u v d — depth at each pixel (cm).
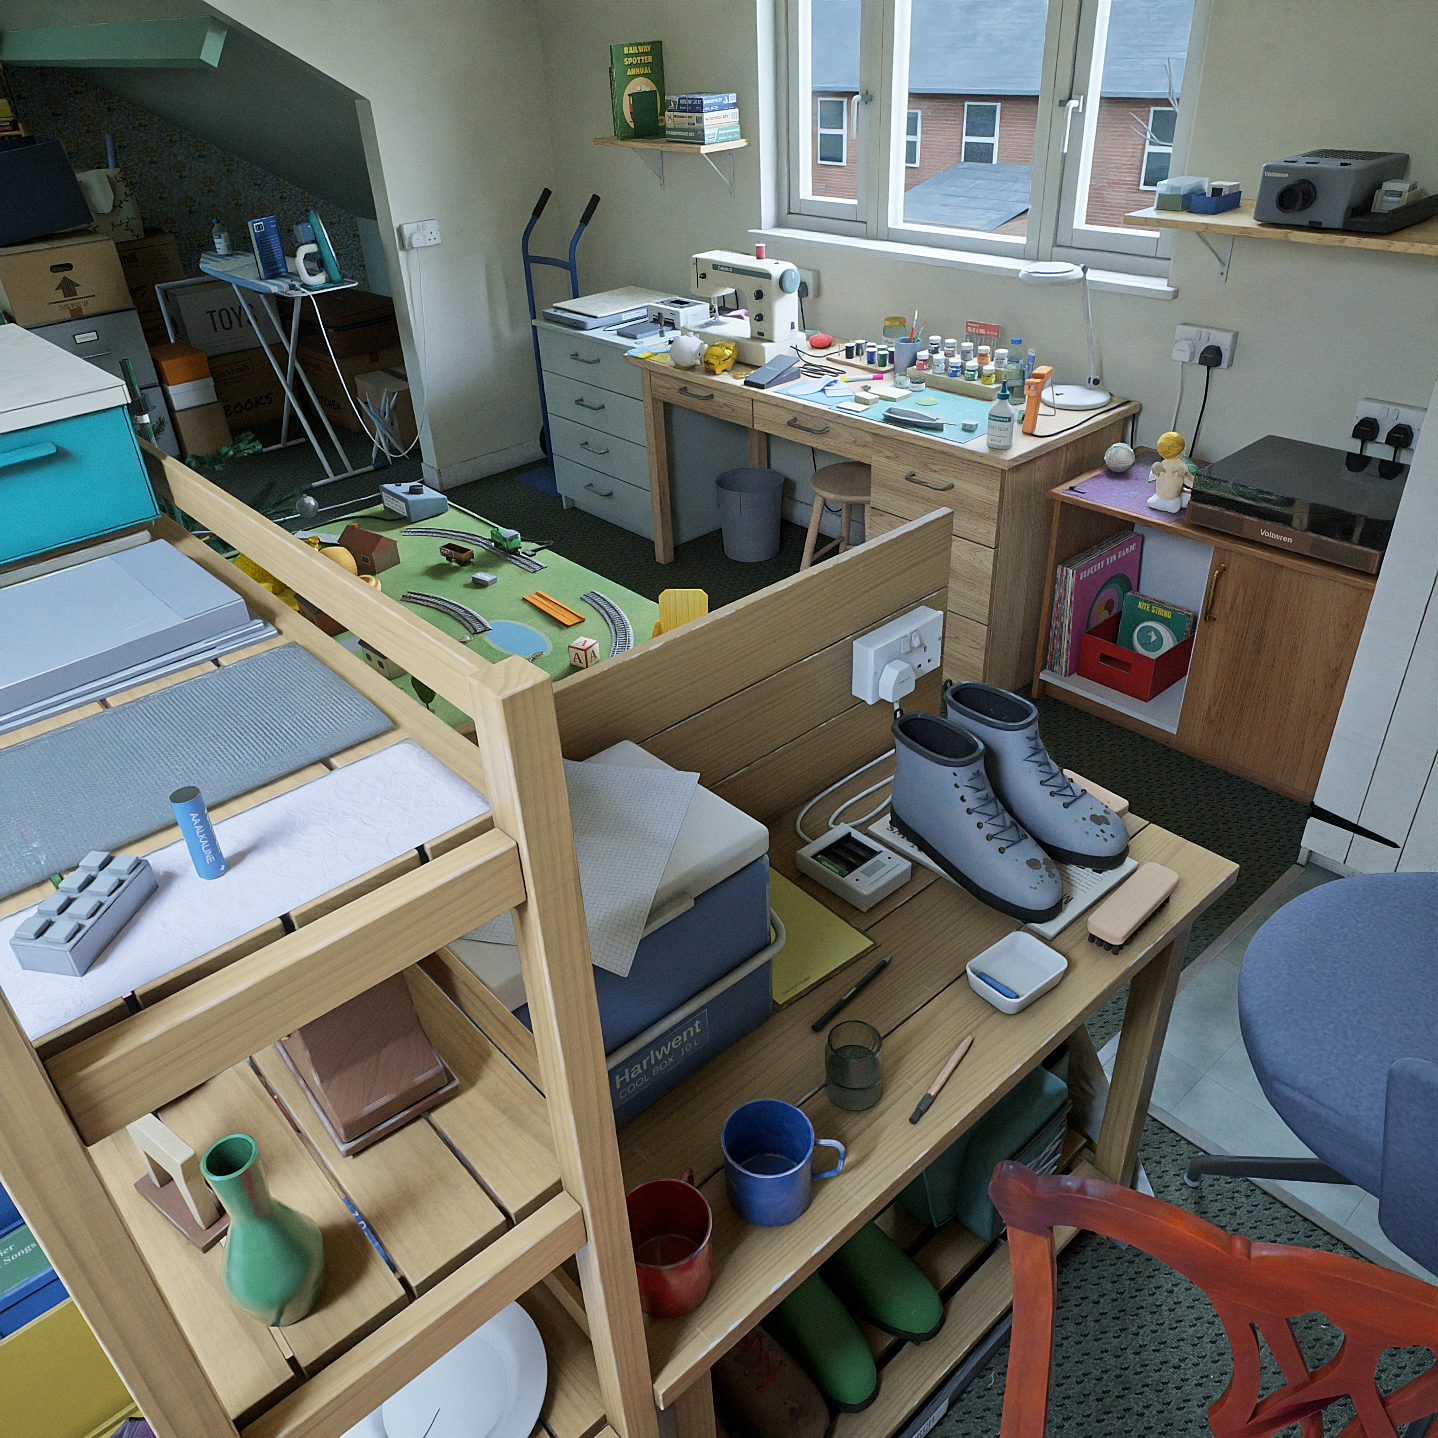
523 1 426.2
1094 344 311.3
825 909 140.6
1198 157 272.2
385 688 75.2
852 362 342.9
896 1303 153.8
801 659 147.5
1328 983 148.0
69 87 594.1
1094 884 140.8
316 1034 80.1
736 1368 144.5
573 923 65.7
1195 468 278.2
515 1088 86.7
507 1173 80.5
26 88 582.5
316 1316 72.3
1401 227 225.8
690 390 357.4
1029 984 128.2
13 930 56.7
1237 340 281.9
